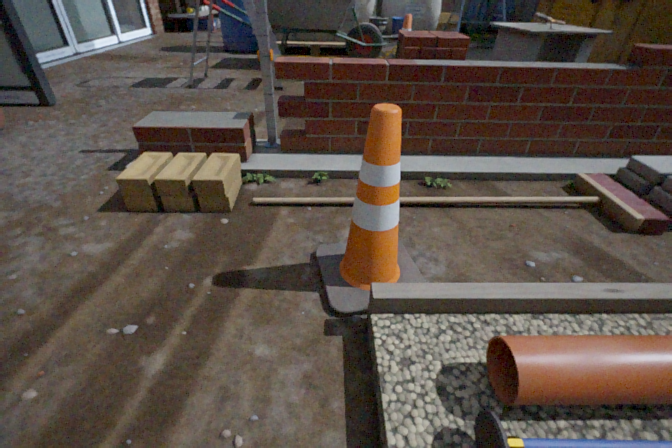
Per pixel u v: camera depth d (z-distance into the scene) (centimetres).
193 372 69.6
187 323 79.6
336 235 109.1
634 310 75.3
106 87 253.6
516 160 151.0
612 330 72.1
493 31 632.4
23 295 85.5
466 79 135.3
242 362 71.7
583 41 237.1
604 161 152.3
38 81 202.9
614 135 150.4
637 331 72.0
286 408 64.1
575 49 243.2
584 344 55.6
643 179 127.0
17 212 115.7
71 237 105.1
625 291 74.6
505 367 62.4
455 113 143.3
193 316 81.3
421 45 230.6
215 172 117.4
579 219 120.1
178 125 134.4
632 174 130.8
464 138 150.2
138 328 78.1
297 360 72.4
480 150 153.4
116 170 143.0
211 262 97.2
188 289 88.4
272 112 152.0
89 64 321.2
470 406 58.2
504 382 60.9
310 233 109.7
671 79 137.0
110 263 95.9
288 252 101.6
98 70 300.7
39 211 116.5
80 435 59.5
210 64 334.5
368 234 79.5
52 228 108.7
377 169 71.3
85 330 77.4
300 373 70.0
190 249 101.7
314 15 300.6
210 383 67.8
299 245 104.5
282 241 105.9
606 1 339.3
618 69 134.4
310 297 87.1
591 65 137.8
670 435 55.1
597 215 122.5
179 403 64.4
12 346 73.6
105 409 63.2
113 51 381.8
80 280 90.2
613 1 325.1
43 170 141.5
